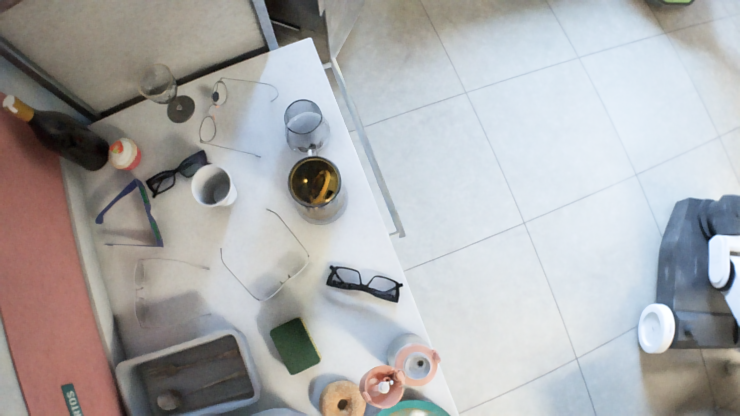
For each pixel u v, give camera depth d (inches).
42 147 31.77
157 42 33.00
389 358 32.97
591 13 80.61
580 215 72.89
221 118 37.49
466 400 67.05
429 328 69.08
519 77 77.32
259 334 34.28
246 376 33.52
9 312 22.15
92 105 36.72
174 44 34.18
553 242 71.95
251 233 35.74
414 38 78.26
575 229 72.43
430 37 78.38
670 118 76.85
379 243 35.80
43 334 24.71
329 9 59.15
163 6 29.52
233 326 34.34
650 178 74.46
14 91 29.55
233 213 36.00
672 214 70.57
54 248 29.52
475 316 69.54
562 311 69.86
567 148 75.05
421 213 72.41
